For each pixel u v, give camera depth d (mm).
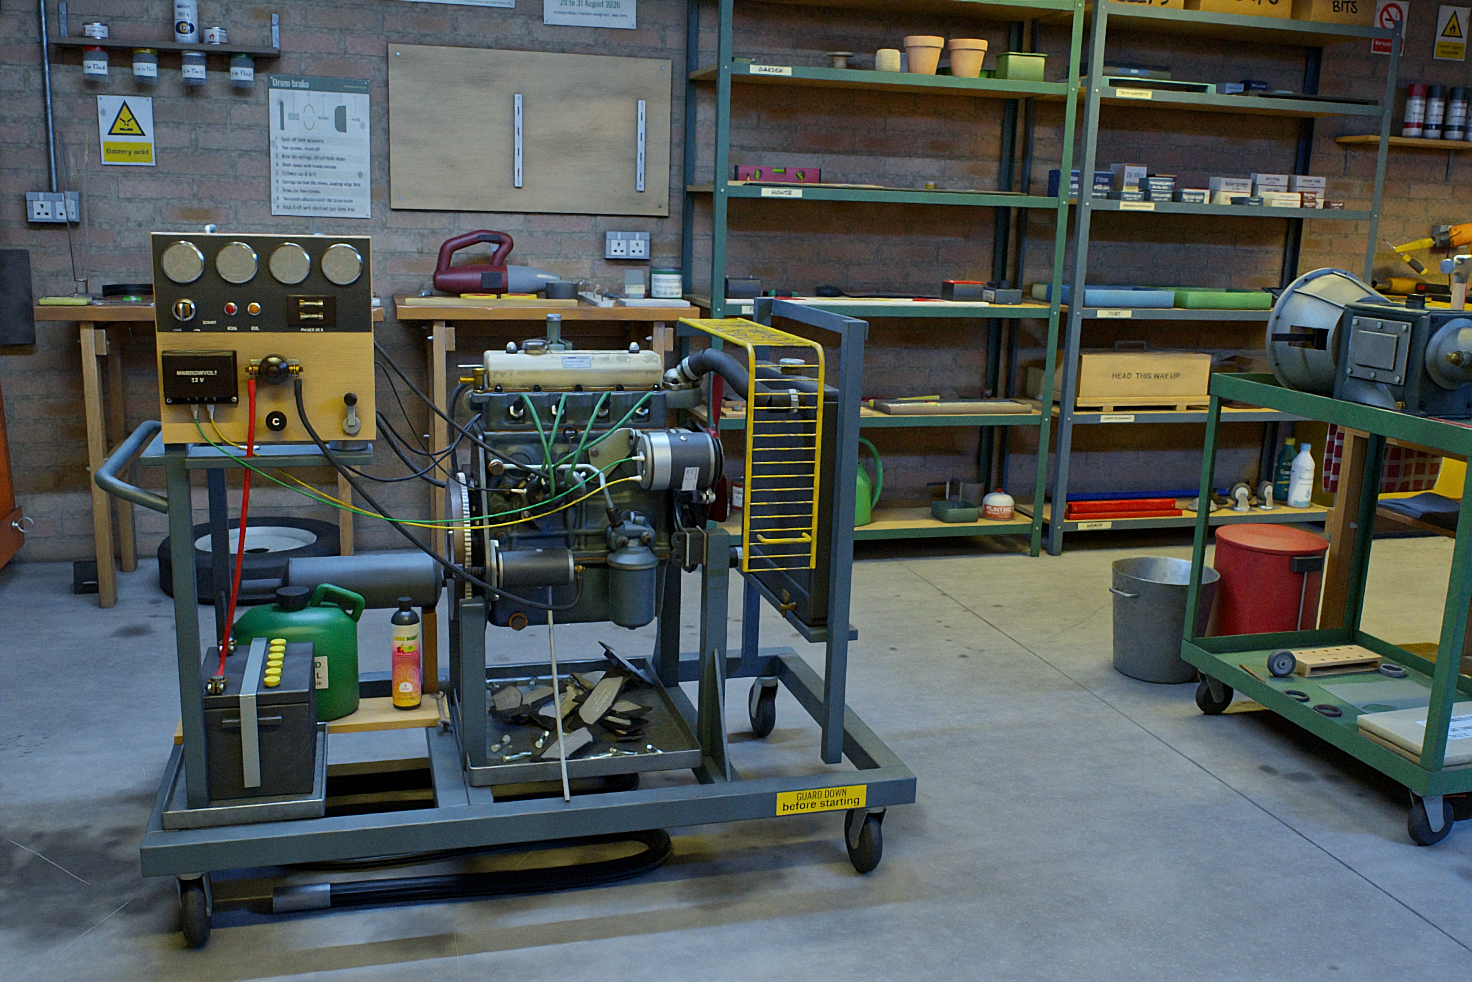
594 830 2109
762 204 4444
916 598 3992
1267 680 2959
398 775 2582
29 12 3739
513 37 4112
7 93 3769
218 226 4002
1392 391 2676
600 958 2036
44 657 3251
